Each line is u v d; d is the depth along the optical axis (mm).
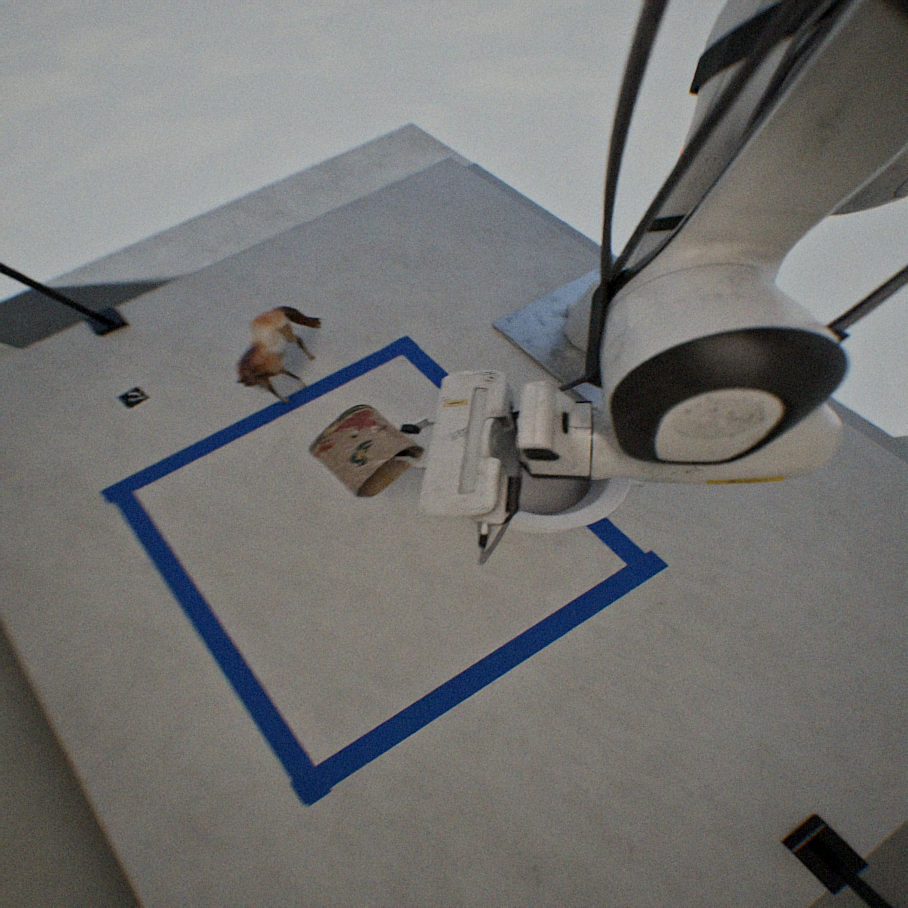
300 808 378
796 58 189
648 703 396
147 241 1650
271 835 372
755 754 378
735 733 384
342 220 637
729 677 400
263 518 476
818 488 461
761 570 433
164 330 577
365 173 1734
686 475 208
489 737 391
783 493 460
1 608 453
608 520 458
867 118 118
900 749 375
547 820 367
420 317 566
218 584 452
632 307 183
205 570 458
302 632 431
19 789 382
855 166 131
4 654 458
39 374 560
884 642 405
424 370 536
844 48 107
